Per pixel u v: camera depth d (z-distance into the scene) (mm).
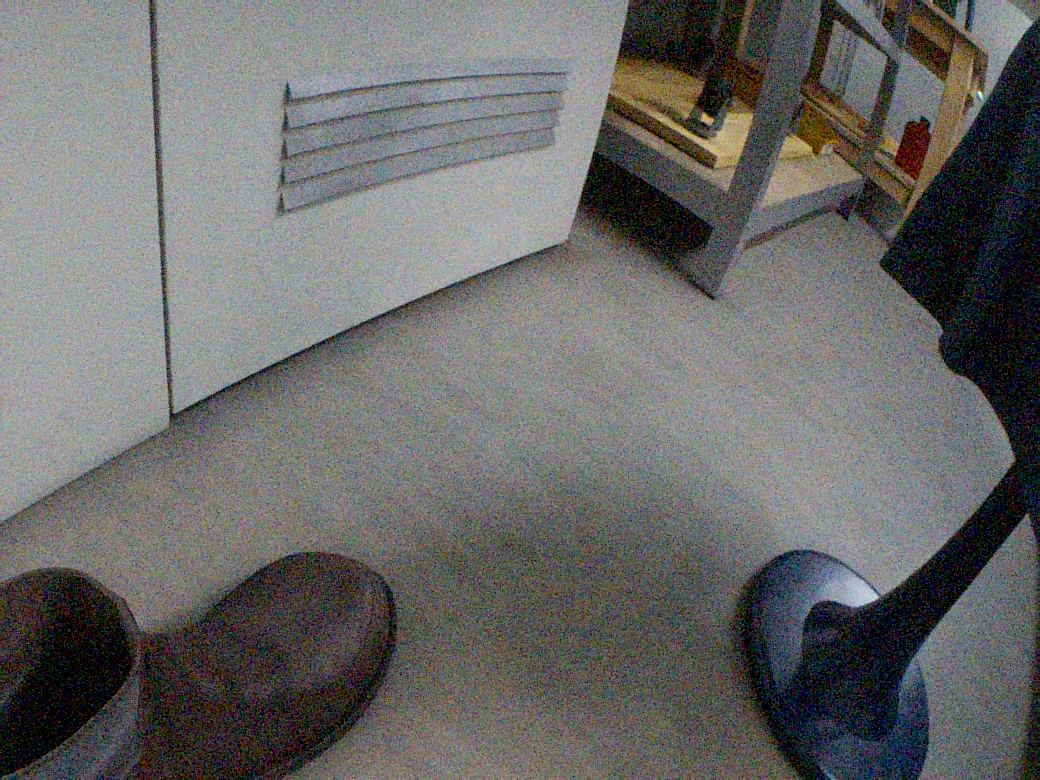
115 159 363
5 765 400
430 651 495
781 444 604
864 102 1638
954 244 196
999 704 472
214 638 411
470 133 495
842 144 909
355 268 563
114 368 496
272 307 544
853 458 607
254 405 593
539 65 459
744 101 882
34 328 427
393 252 574
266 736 412
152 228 420
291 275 527
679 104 712
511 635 500
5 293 393
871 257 909
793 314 729
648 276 722
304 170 444
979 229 170
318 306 574
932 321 834
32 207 358
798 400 641
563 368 628
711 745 463
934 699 476
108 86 319
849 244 912
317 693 429
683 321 684
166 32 306
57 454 524
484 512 547
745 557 536
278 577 461
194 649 393
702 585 522
